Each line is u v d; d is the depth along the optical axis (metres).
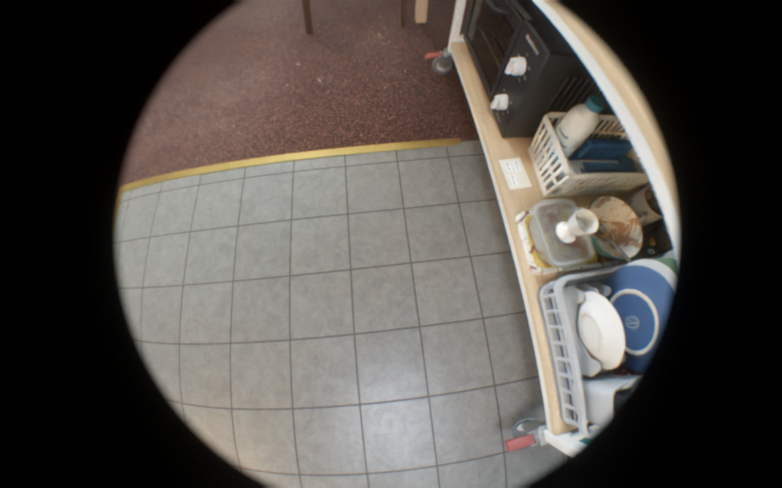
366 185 0.746
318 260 0.669
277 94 0.875
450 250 0.680
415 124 0.824
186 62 0.983
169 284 0.640
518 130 0.589
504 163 0.608
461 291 0.644
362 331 0.610
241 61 0.952
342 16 1.053
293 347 0.595
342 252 0.677
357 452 0.518
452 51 0.789
